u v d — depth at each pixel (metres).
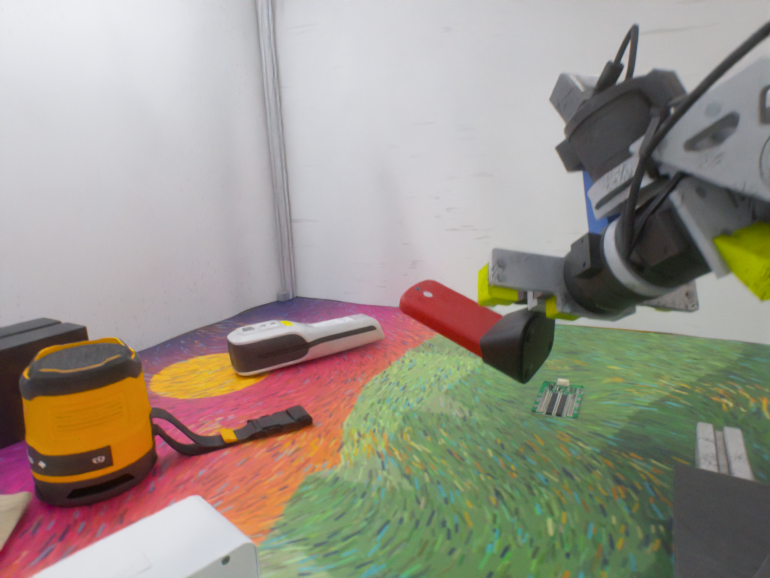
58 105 0.706
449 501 0.426
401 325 0.894
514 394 0.613
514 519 0.402
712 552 0.317
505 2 0.814
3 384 0.542
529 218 0.860
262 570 0.363
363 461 0.488
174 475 0.482
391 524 0.402
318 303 1.067
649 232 0.296
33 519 0.434
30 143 0.681
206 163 0.924
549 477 0.453
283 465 0.488
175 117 0.864
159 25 0.830
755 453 0.482
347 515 0.415
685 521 0.341
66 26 0.710
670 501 0.418
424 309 0.482
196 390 0.666
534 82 0.816
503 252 0.385
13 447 0.550
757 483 0.380
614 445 0.499
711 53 0.710
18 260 0.677
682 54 0.724
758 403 0.573
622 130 0.313
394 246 0.991
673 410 0.562
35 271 0.695
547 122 0.816
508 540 0.381
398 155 0.950
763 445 0.495
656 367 0.675
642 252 0.315
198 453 0.514
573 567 0.355
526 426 0.540
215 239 0.951
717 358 0.697
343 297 1.073
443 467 0.473
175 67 0.857
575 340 0.785
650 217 0.292
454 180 0.907
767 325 0.738
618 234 0.313
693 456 0.478
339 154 1.006
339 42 0.958
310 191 1.063
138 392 0.465
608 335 0.801
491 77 0.845
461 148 0.889
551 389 0.617
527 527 0.393
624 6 0.741
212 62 0.928
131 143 0.797
